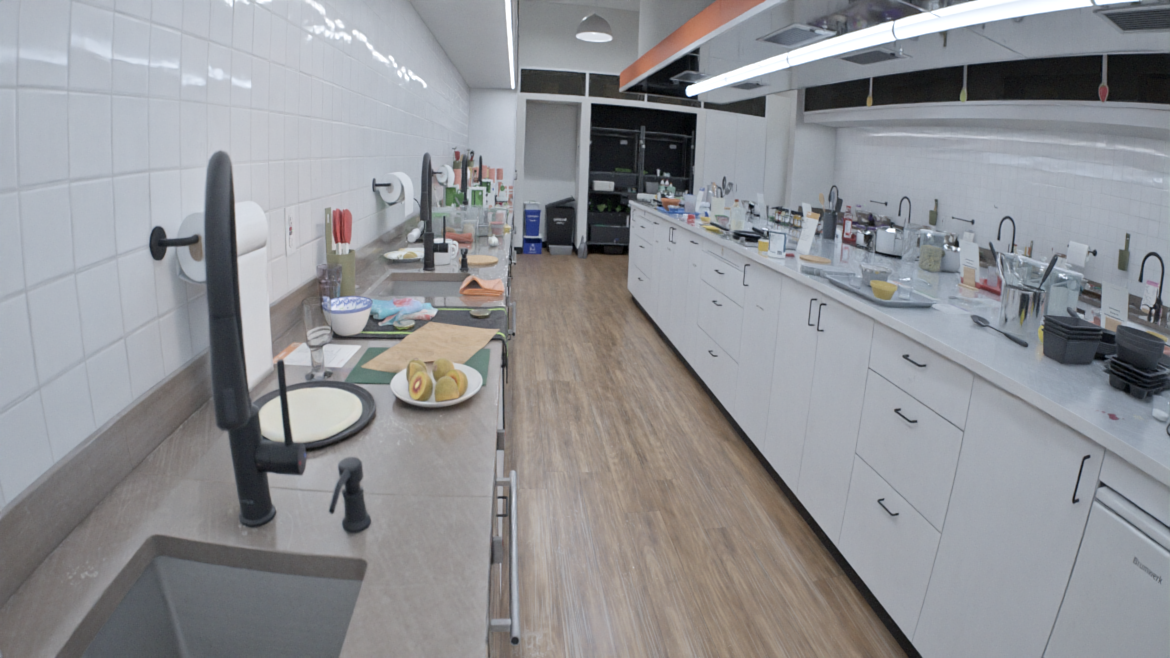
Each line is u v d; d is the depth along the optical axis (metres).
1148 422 0.923
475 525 0.703
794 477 2.510
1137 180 2.976
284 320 1.350
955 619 1.380
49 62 0.445
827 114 7.068
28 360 0.444
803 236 3.140
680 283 4.417
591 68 9.294
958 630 1.360
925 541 1.564
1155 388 1.050
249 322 0.974
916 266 3.137
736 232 3.755
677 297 4.498
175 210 0.821
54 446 0.490
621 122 9.567
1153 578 0.707
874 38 2.846
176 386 0.811
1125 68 2.583
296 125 1.414
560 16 9.020
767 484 2.806
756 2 2.906
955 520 1.431
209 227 0.410
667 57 4.806
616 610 1.935
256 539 0.599
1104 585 0.840
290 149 1.383
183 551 0.566
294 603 0.610
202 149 0.906
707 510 2.574
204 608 0.589
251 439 0.609
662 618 1.904
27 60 0.401
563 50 9.150
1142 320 2.584
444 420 0.981
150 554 0.545
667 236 4.801
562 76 8.586
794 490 2.504
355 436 0.888
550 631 1.816
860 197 7.297
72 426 0.533
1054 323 1.384
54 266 0.496
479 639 0.522
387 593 0.563
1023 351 1.467
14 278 0.416
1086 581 0.894
